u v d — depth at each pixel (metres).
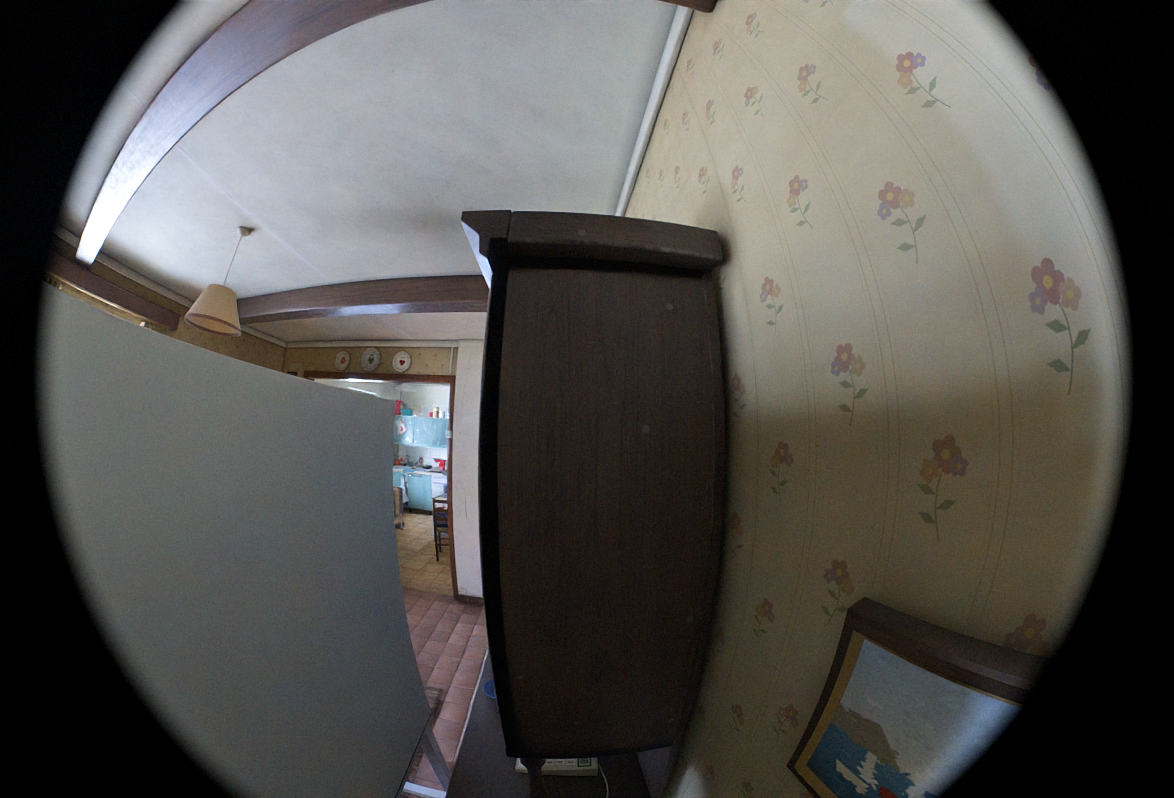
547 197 1.040
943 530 0.083
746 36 0.210
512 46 0.443
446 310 1.697
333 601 0.320
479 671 1.454
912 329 0.126
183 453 0.121
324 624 0.276
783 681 0.167
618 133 0.739
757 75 0.225
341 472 0.426
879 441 0.152
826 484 0.201
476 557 2.521
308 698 0.157
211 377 0.169
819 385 0.222
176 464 0.109
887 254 0.139
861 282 0.169
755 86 0.237
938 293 0.101
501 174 0.905
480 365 2.844
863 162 0.137
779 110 0.214
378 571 0.488
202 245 0.726
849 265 0.179
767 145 0.253
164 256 0.584
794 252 0.246
